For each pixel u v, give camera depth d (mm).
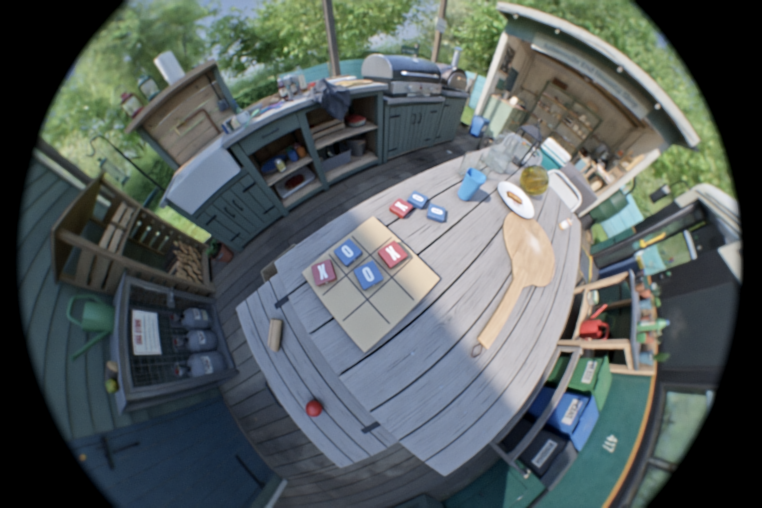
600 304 670
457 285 340
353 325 296
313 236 388
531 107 1603
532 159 769
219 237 889
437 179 474
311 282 329
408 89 852
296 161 1031
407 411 235
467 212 423
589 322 570
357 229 378
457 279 357
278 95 688
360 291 322
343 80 768
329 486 405
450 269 354
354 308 309
